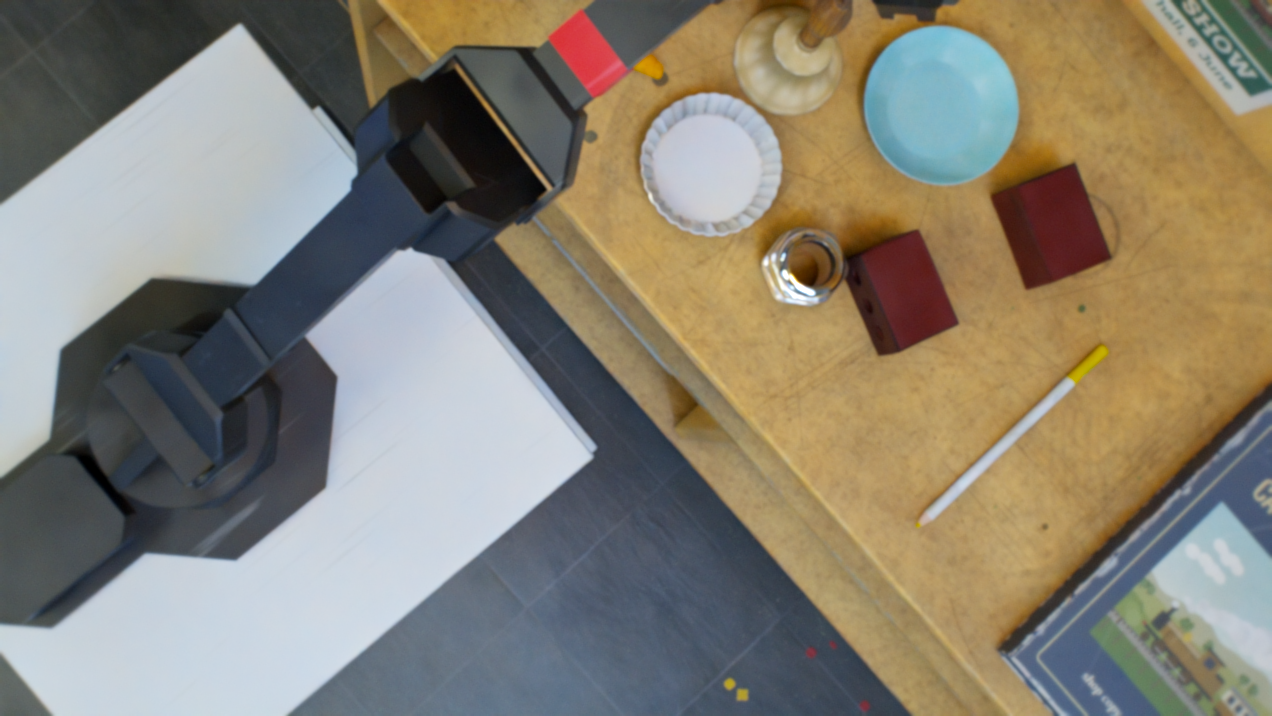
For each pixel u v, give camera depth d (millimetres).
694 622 1881
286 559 1141
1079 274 1145
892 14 898
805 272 1120
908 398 1125
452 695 1841
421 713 1836
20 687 1782
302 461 1137
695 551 1886
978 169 1122
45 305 1130
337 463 1149
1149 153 1157
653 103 1113
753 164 1118
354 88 1865
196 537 1125
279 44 1857
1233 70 1105
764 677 1888
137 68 1836
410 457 1156
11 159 1812
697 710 1876
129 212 1140
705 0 822
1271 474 1121
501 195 838
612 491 1877
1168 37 1144
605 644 1866
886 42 1137
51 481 1072
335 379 1143
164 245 1142
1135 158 1155
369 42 1481
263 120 1156
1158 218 1155
